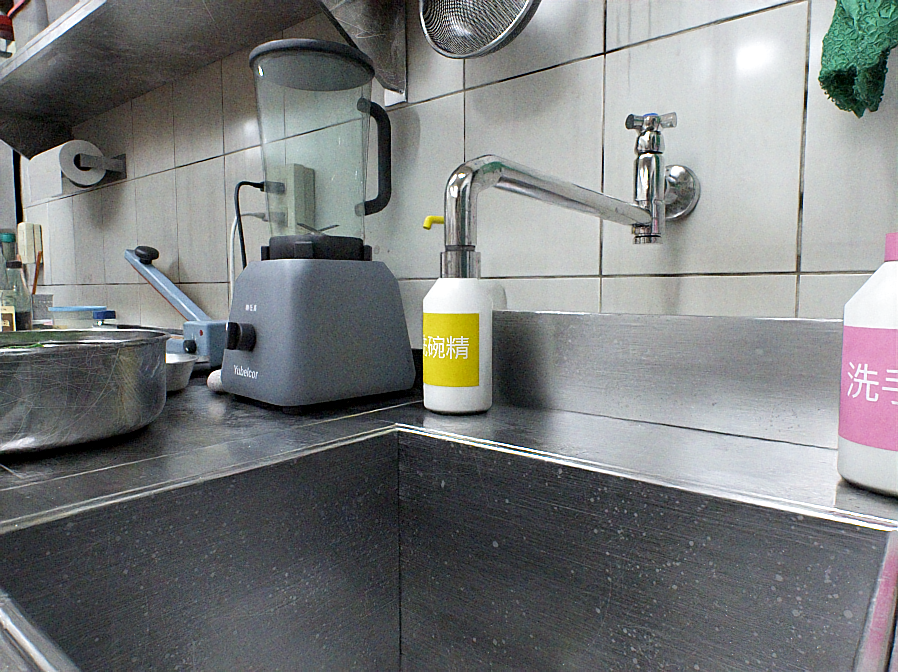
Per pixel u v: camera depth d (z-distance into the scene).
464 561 0.605
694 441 0.588
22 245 1.890
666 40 0.644
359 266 0.785
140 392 0.598
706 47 0.619
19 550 0.388
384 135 0.884
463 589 0.608
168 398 0.827
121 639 0.439
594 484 0.508
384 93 0.908
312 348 0.722
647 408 0.668
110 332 0.747
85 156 1.422
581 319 0.713
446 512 0.616
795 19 0.567
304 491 0.559
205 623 0.489
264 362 0.732
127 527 0.439
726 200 0.616
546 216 0.749
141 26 1.040
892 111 0.525
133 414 0.590
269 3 0.958
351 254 0.791
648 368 0.665
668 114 0.580
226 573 0.502
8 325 1.392
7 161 1.955
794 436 0.578
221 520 0.496
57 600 0.406
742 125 0.602
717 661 0.452
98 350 0.551
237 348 0.745
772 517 0.422
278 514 0.538
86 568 0.419
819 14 0.555
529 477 0.549
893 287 0.427
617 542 0.498
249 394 0.762
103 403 0.559
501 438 0.602
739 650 0.441
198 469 0.501
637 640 0.492
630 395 0.680
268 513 0.530
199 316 1.165
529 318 0.759
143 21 1.021
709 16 0.615
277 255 0.779
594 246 0.711
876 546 0.384
